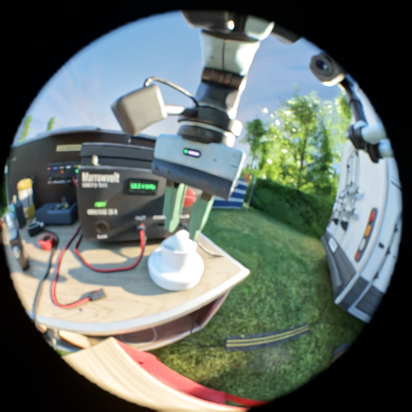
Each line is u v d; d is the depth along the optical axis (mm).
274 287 974
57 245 120
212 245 341
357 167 410
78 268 118
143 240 195
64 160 196
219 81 66
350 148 528
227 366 236
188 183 116
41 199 145
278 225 3541
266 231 2752
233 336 477
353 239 405
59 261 94
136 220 218
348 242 493
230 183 102
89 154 142
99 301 92
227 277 224
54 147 134
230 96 73
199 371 207
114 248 217
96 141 266
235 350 361
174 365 231
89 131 226
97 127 213
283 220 3824
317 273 1129
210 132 84
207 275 222
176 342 402
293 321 498
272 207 4169
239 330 527
